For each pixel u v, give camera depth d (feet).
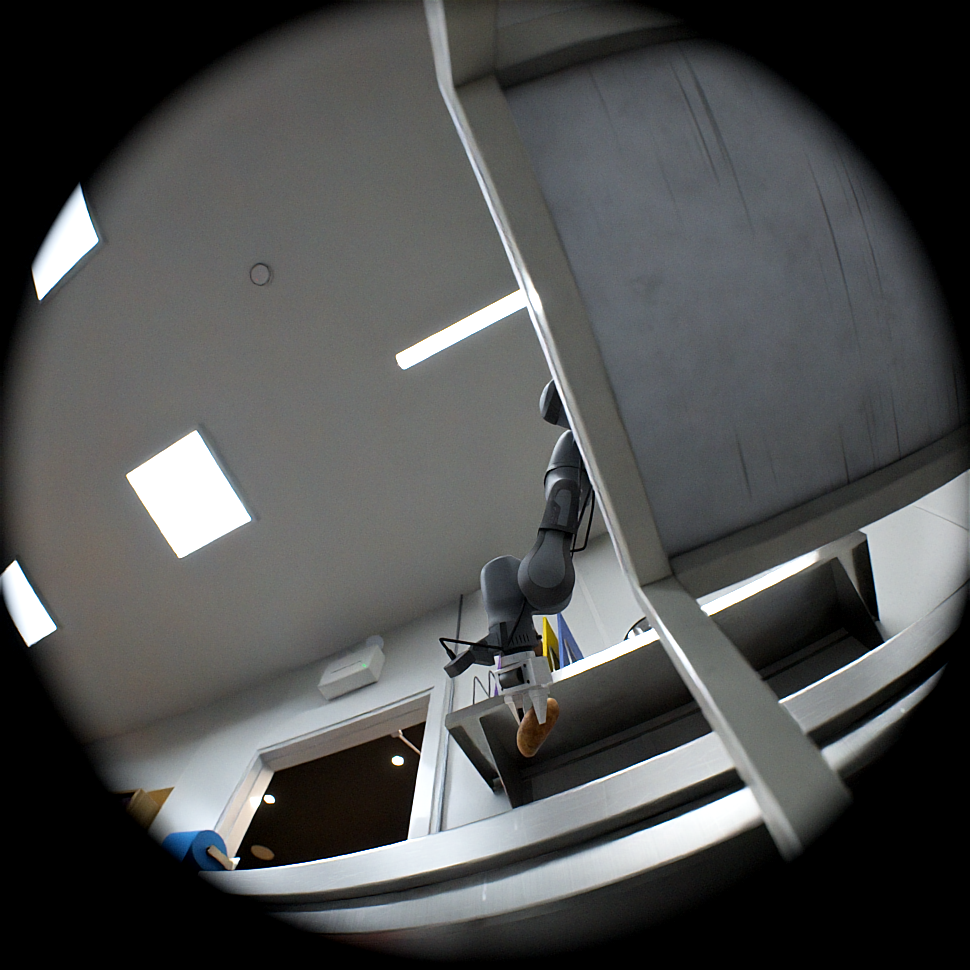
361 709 6.020
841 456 1.055
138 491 7.228
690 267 0.945
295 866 1.378
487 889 1.120
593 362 0.909
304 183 6.154
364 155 6.066
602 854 1.085
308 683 7.513
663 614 0.921
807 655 3.536
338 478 7.313
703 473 1.066
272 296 6.572
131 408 6.990
